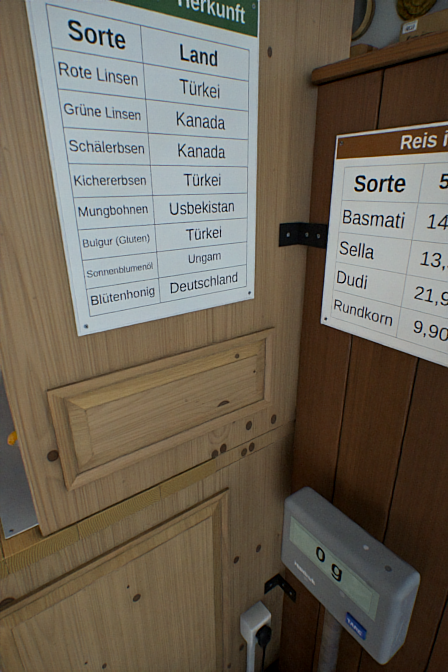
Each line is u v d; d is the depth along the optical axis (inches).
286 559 27.54
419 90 19.31
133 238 20.69
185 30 19.13
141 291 21.87
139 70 18.44
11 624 23.27
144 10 17.82
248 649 41.09
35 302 18.93
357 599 22.28
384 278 22.98
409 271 21.64
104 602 27.00
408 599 20.75
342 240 24.80
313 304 28.27
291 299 29.52
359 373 26.25
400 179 20.91
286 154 25.21
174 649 33.39
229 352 27.31
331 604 24.44
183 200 21.74
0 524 23.96
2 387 40.12
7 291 18.07
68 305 19.90
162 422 25.34
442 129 18.71
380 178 21.82
